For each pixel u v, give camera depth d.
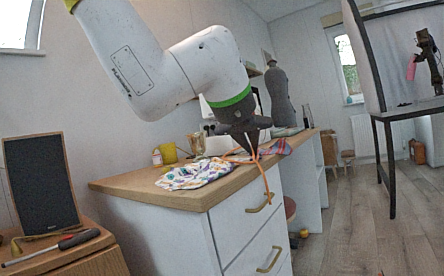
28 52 0.508
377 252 0.822
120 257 0.361
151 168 0.799
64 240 0.301
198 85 0.330
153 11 1.099
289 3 2.568
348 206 1.473
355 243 0.977
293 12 2.838
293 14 2.843
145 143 0.947
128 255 0.539
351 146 2.586
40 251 0.252
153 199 0.379
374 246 0.881
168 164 0.844
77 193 0.633
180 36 1.283
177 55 0.305
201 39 0.315
